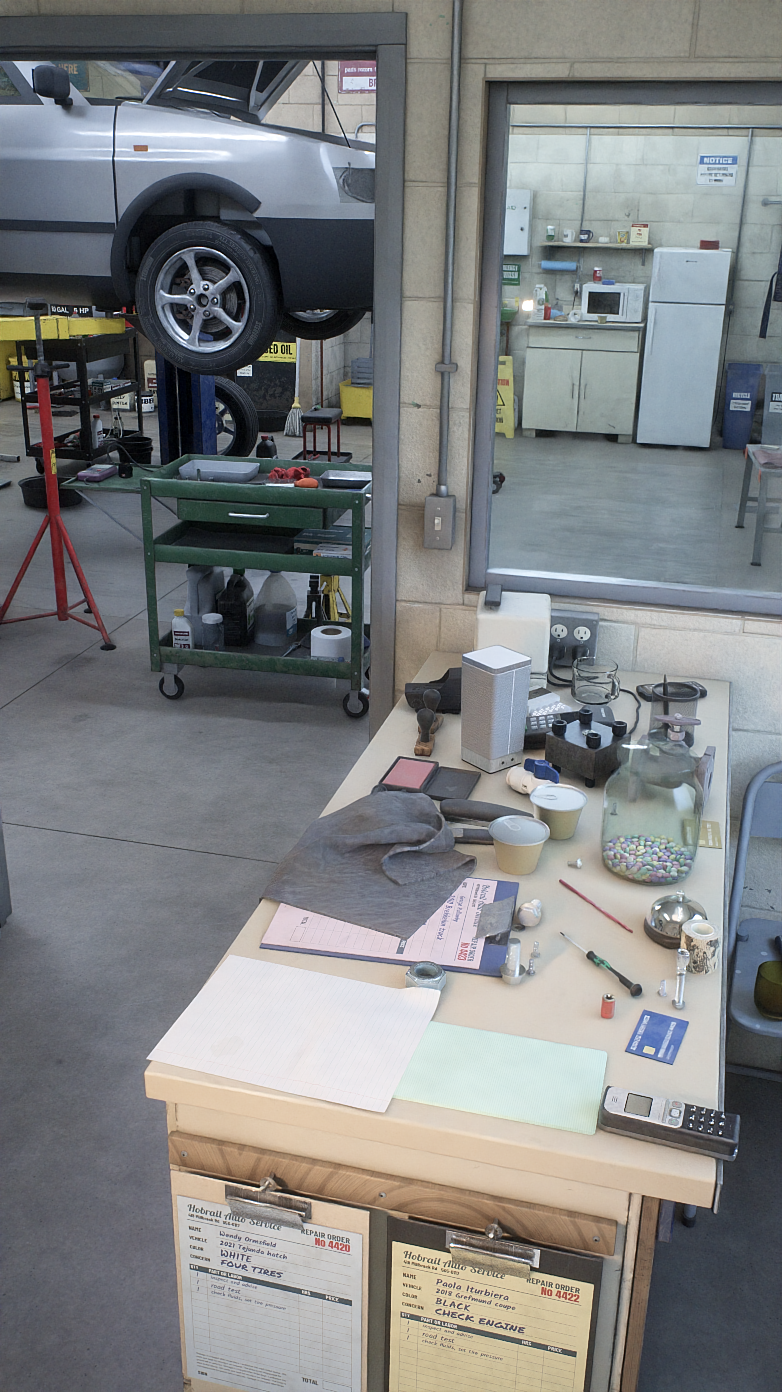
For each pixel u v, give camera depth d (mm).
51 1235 2331
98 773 4158
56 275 5565
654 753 2168
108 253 5459
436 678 2482
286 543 4714
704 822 1929
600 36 2157
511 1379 1377
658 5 2119
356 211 5255
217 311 5449
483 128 2259
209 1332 1471
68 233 5463
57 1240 2320
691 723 1941
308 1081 1348
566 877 1769
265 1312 1435
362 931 1621
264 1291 1423
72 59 2435
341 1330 1415
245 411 8298
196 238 5340
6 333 5450
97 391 8386
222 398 8293
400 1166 1348
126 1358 2091
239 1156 1384
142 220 5555
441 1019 1460
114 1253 2295
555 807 1846
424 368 2437
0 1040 2856
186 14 2300
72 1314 2170
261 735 4473
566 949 1600
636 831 1901
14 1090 2700
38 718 4576
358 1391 1444
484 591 2455
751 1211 2420
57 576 5343
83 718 4584
